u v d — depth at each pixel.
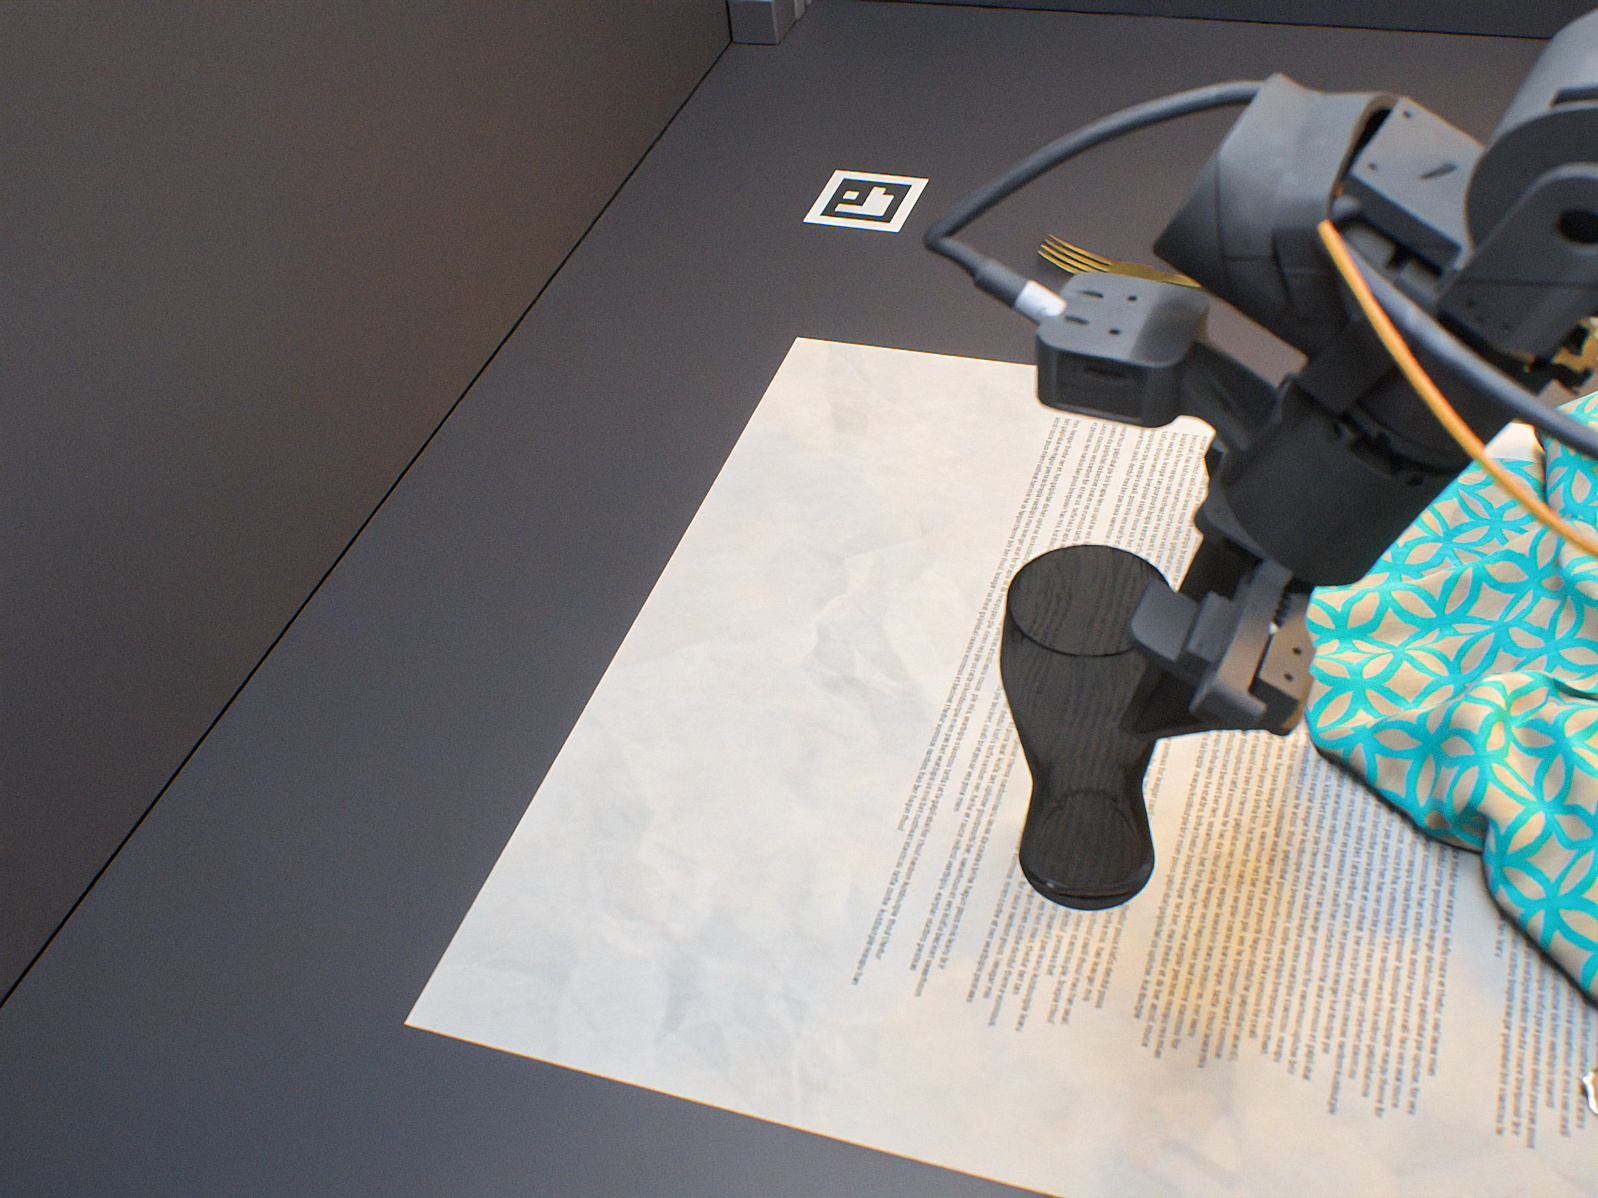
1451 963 0.699
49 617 0.750
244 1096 0.713
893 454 0.964
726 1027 0.712
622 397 1.027
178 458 0.813
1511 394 0.450
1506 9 1.212
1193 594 0.672
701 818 0.792
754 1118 0.682
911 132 1.213
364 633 0.904
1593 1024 0.674
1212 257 0.522
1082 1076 0.680
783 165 1.198
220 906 0.785
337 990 0.745
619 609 0.897
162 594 0.817
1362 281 0.480
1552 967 0.694
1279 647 0.567
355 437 0.946
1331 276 0.499
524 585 0.918
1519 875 0.702
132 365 0.775
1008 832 0.769
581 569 0.922
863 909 0.747
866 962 0.728
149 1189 0.687
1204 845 0.753
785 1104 0.685
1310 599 0.585
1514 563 0.806
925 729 0.817
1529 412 0.447
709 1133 0.679
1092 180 1.145
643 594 0.903
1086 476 0.934
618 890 0.768
